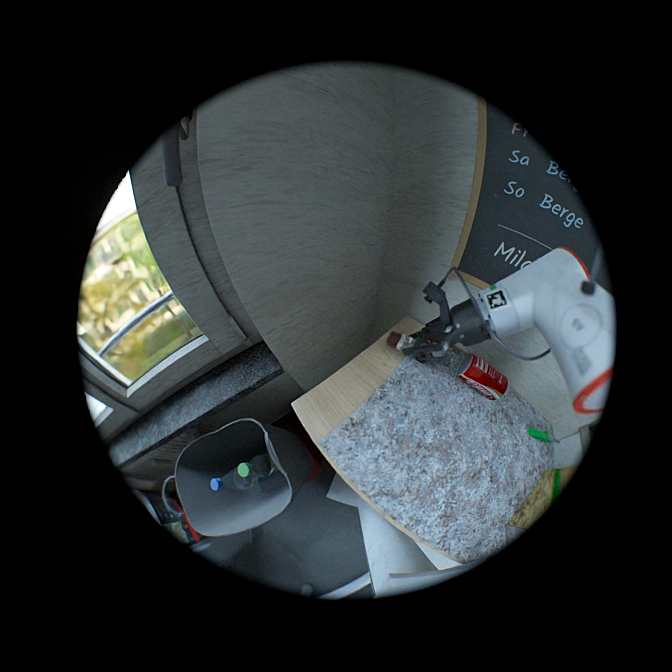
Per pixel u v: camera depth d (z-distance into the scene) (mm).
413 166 147
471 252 180
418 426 158
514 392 150
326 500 363
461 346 307
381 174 183
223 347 263
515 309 70
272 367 296
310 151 89
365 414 182
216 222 88
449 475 85
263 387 477
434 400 189
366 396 209
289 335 307
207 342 220
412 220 252
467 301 135
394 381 227
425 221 229
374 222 277
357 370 251
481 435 115
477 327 117
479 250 163
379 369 252
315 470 340
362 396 209
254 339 347
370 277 406
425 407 182
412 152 118
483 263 169
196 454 125
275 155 70
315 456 423
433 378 224
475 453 96
